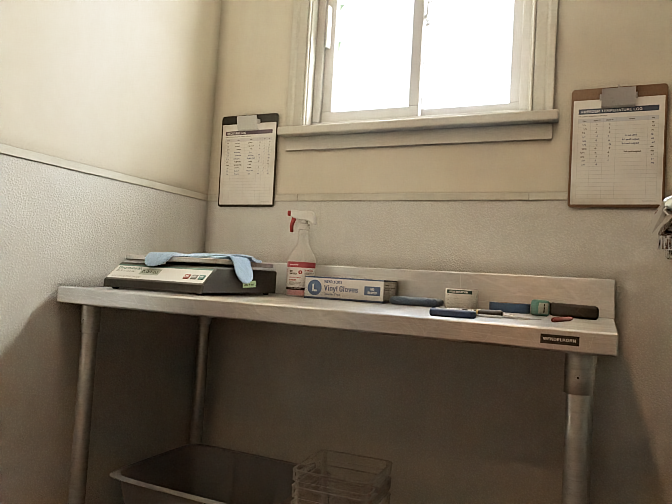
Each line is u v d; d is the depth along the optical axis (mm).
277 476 1719
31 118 1448
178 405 1987
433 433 1701
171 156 1913
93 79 1616
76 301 1477
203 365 1946
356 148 1862
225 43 2104
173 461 1760
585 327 1058
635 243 1514
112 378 1716
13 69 1400
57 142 1518
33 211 1462
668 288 1476
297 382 1896
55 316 1531
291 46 1969
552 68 1612
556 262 1591
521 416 1603
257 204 1994
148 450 1863
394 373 1762
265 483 1729
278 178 1975
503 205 1659
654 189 1495
